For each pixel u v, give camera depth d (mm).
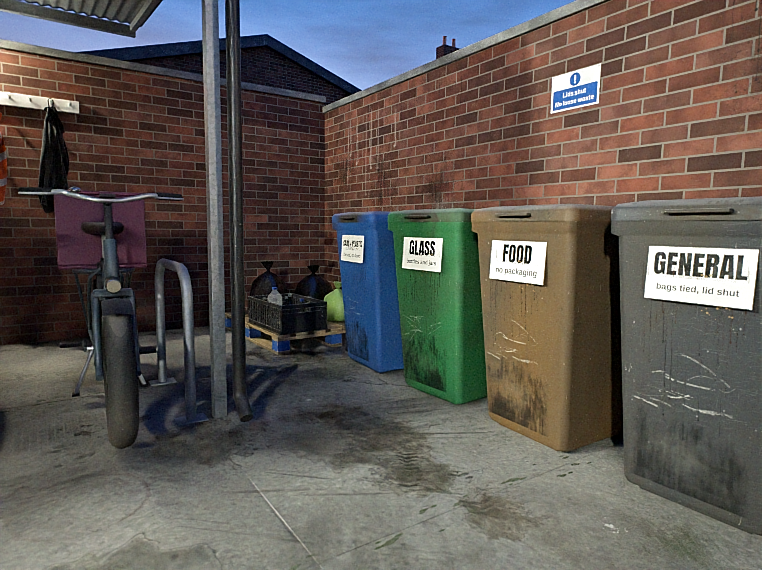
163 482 1821
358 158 4629
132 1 3491
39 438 2181
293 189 5021
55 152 3761
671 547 1486
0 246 3764
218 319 2390
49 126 3729
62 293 4015
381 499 1727
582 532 1554
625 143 2516
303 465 1966
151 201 4309
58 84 3861
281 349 3676
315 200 5168
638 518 1634
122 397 1777
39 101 3792
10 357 3496
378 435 2262
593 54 2635
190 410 2386
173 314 4503
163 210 4369
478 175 3371
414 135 3923
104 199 2151
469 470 1944
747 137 2082
